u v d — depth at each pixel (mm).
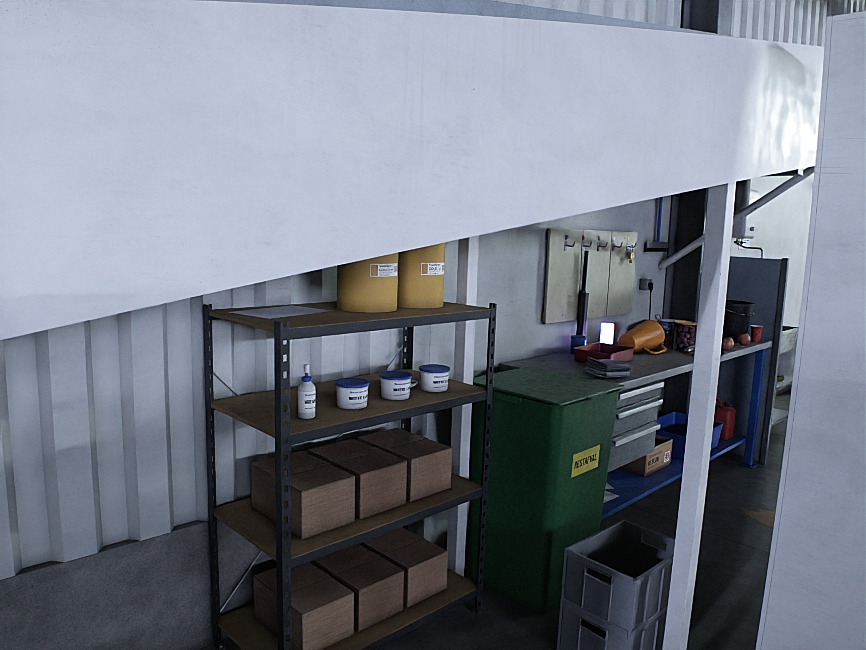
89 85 661
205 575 2382
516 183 1155
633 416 3220
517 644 2503
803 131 2184
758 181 5599
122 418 2137
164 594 2277
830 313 1785
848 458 1777
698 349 1991
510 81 1111
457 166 1048
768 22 5393
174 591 2303
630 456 3254
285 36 809
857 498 1766
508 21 1089
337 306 2371
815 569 1858
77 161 664
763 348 4330
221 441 2363
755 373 4467
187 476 2326
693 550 2060
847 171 1725
